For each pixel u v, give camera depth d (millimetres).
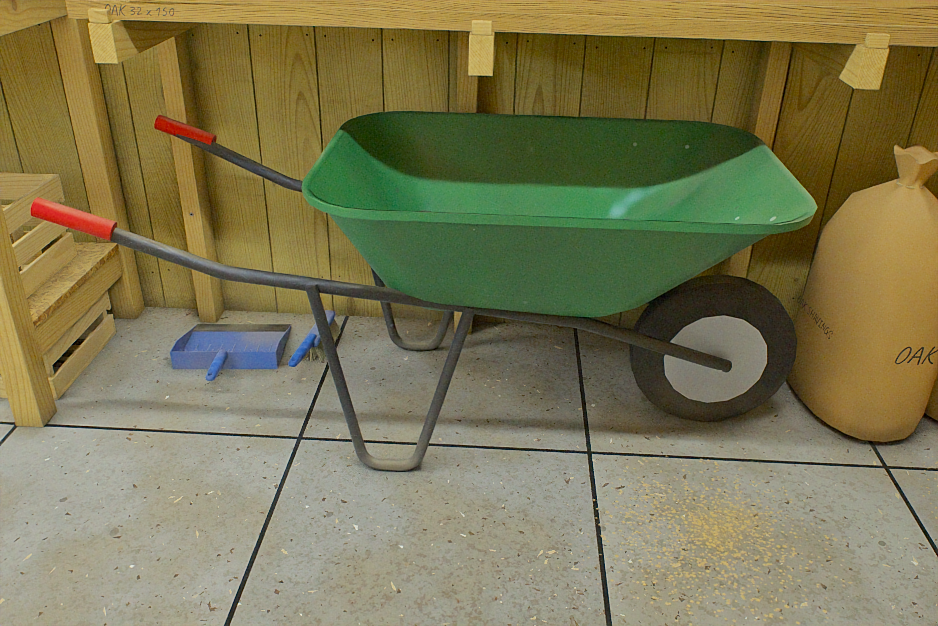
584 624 1296
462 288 1433
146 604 1311
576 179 1799
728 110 1857
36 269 1783
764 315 1629
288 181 1819
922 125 1850
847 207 1687
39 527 1456
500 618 1303
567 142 1792
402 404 1815
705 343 1664
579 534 1471
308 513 1504
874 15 1375
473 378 1913
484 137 1798
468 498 1549
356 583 1360
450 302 1465
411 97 1881
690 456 1675
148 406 1787
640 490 1580
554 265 1373
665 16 1392
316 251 2080
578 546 1445
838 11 1375
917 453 1699
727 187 1606
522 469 1627
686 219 1630
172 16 1433
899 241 1552
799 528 1497
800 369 1829
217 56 1859
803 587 1373
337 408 1796
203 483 1570
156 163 1990
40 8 1649
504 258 1367
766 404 1845
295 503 1526
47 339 1730
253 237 2071
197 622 1282
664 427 1761
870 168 1903
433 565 1398
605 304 1445
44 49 1872
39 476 1577
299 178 1989
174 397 1819
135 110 1929
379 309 2151
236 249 2090
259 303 2162
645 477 1614
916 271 1539
